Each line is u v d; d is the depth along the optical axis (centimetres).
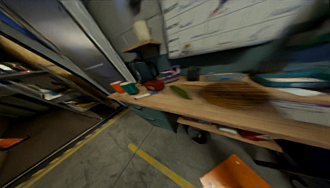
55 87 255.6
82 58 60.5
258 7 23.8
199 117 19.0
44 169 72.4
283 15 23.3
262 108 17.4
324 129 11.8
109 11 41.7
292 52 29.2
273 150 43.9
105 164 67.7
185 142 73.4
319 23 10.4
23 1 36.1
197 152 64.4
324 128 11.9
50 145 97.9
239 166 52.2
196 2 27.5
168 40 41.4
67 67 84.4
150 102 28.9
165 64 56.5
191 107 22.1
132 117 122.4
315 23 10.4
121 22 44.0
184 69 53.8
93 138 96.6
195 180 50.3
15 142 110.9
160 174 55.8
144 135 88.2
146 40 35.5
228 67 42.0
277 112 15.8
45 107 188.9
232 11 26.2
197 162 58.5
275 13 23.6
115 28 48.4
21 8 40.2
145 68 47.1
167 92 34.8
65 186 58.6
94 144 88.3
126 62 72.0
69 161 75.4
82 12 33.9
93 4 41.9
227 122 15.8
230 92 20.8
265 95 17.4
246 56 35.3
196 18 30.8
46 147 96.0
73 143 94.9
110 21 46.0
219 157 59.0
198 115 18.8
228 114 17.5
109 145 84.0
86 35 38.3
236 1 24.4
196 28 33.2
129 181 55.2
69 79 153.3
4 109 150.6
